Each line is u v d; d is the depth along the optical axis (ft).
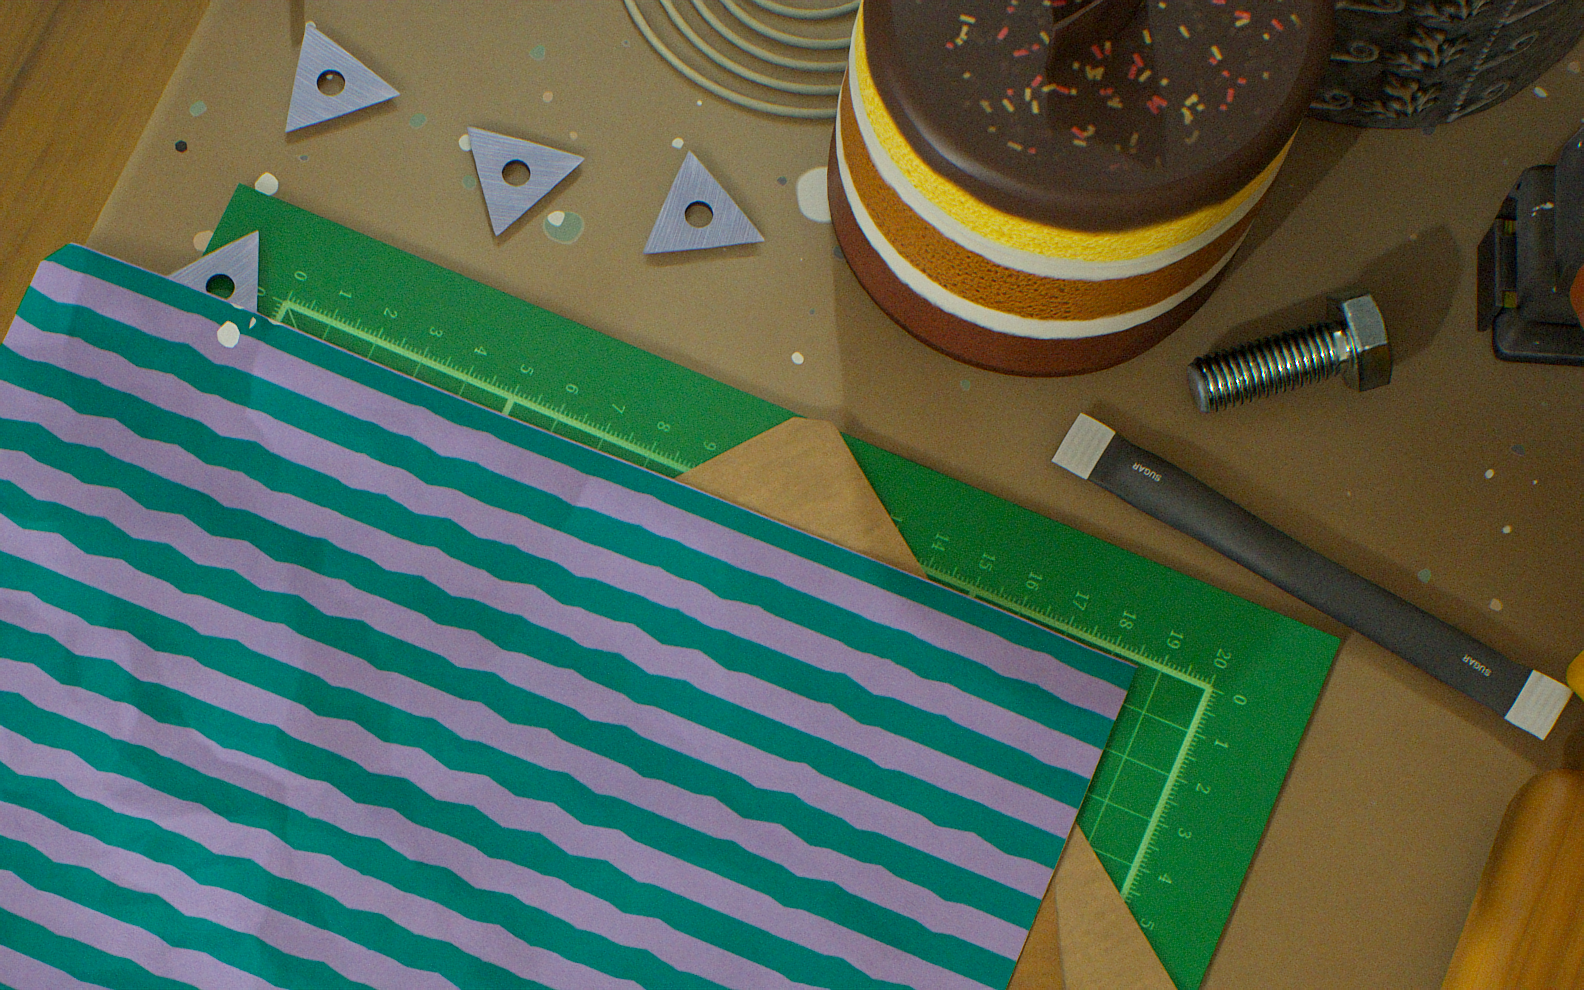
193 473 2.165
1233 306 2.212
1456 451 2.189
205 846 2.101
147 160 2.229
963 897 2.096
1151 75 1.974
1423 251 2.222
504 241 2.218
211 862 2.099
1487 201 2.231
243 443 2.169
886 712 2.124
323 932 2.087
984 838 2.105
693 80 2.242
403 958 2.084
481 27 2.254
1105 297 2.072
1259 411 2.195
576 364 2.189
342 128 2.236
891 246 2.117
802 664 2.131
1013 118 1.968
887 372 2.199
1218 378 2.158
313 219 2.212
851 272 2.215
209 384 2.176
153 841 2.104
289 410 2.173
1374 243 2.223
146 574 2.148
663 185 2.228
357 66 2.239
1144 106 1.970
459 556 2.150
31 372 2.185
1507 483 2.184
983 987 2.083
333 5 2.257
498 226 2.213
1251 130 1.967
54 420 2.176
